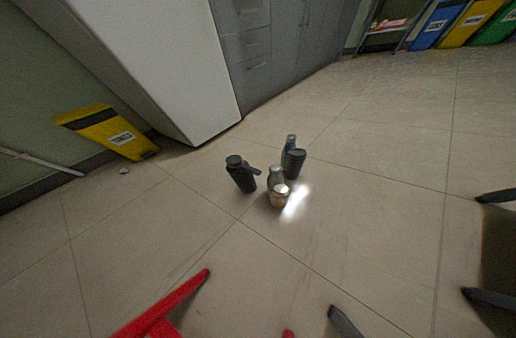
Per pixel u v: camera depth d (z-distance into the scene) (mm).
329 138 798
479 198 438
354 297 341
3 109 626
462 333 281
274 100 1361
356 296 341
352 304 333
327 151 724
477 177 499
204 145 973
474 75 1047
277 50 1011
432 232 407
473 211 427
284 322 331
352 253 403
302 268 397
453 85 992
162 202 662
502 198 396
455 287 325
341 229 452
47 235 636
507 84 888
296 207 532
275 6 804
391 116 850
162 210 628
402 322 302
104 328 376
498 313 290
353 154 678
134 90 613
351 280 363
